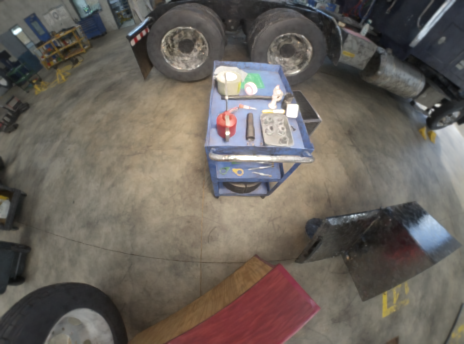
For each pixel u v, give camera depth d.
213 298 0.848
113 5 4.434
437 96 1.347
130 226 1.284
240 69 0.903
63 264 1.057
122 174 1.488
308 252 0.962
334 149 1.650
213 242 1.258
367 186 1.465
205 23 1.158
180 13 1.032
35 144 1.711
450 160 1.753
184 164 1.537
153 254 1.198
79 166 1.524
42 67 3.601
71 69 2.845
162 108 1.858
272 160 0.528
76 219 1.269
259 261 0.969
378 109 2.096
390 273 0.619
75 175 1.475
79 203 1.342
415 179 1.516
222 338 0.542
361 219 0.757
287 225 1.315
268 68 0.888
